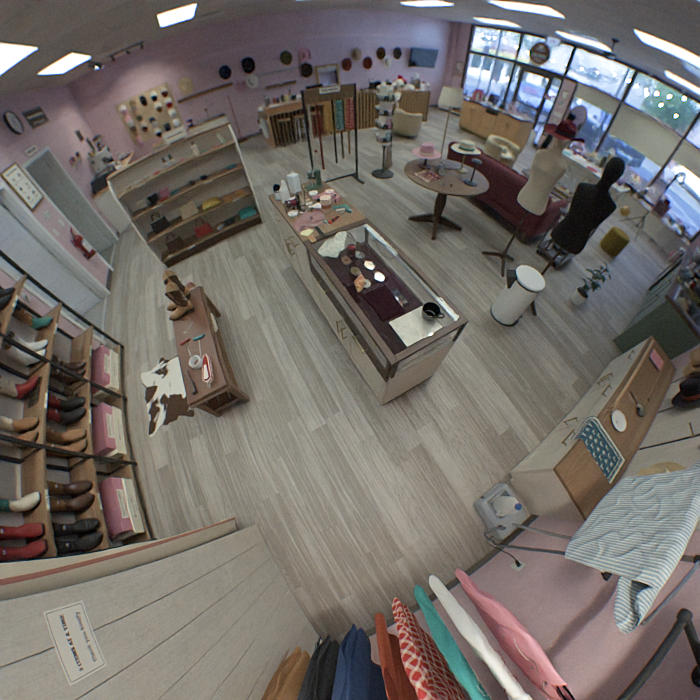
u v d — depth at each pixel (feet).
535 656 1.004
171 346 7.967
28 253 5.523
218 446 6.442
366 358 5.649
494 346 7.591
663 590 1.215
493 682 1.662
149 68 9.030
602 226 11.216
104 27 2.954
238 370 7.476
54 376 4.778
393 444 6.408
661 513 1.471
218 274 9.422
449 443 6.348
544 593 2.684
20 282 3.696
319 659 2.013
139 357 7.818
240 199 10.028
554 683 0.799
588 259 9.648
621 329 7.785
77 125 8.003
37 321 4.479
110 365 6.912
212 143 7.384
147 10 3.334
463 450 6.242
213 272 9.500
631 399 4.419
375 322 5.445
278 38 11.402
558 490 4.090
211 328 6.454
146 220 8.223
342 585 4.854
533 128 15.904
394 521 5.541
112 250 11.289
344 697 1.244
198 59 10.299
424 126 17.680
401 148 14.780
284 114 14.168
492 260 9.360
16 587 0.713
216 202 8.885
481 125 15.740
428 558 5.076
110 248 11.432
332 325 7.524
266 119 13.798
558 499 4.160
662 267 9.847
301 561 5.132
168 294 5.641
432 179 7.883
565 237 5.546
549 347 7.514
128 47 6.353
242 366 7.534
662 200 9.622
